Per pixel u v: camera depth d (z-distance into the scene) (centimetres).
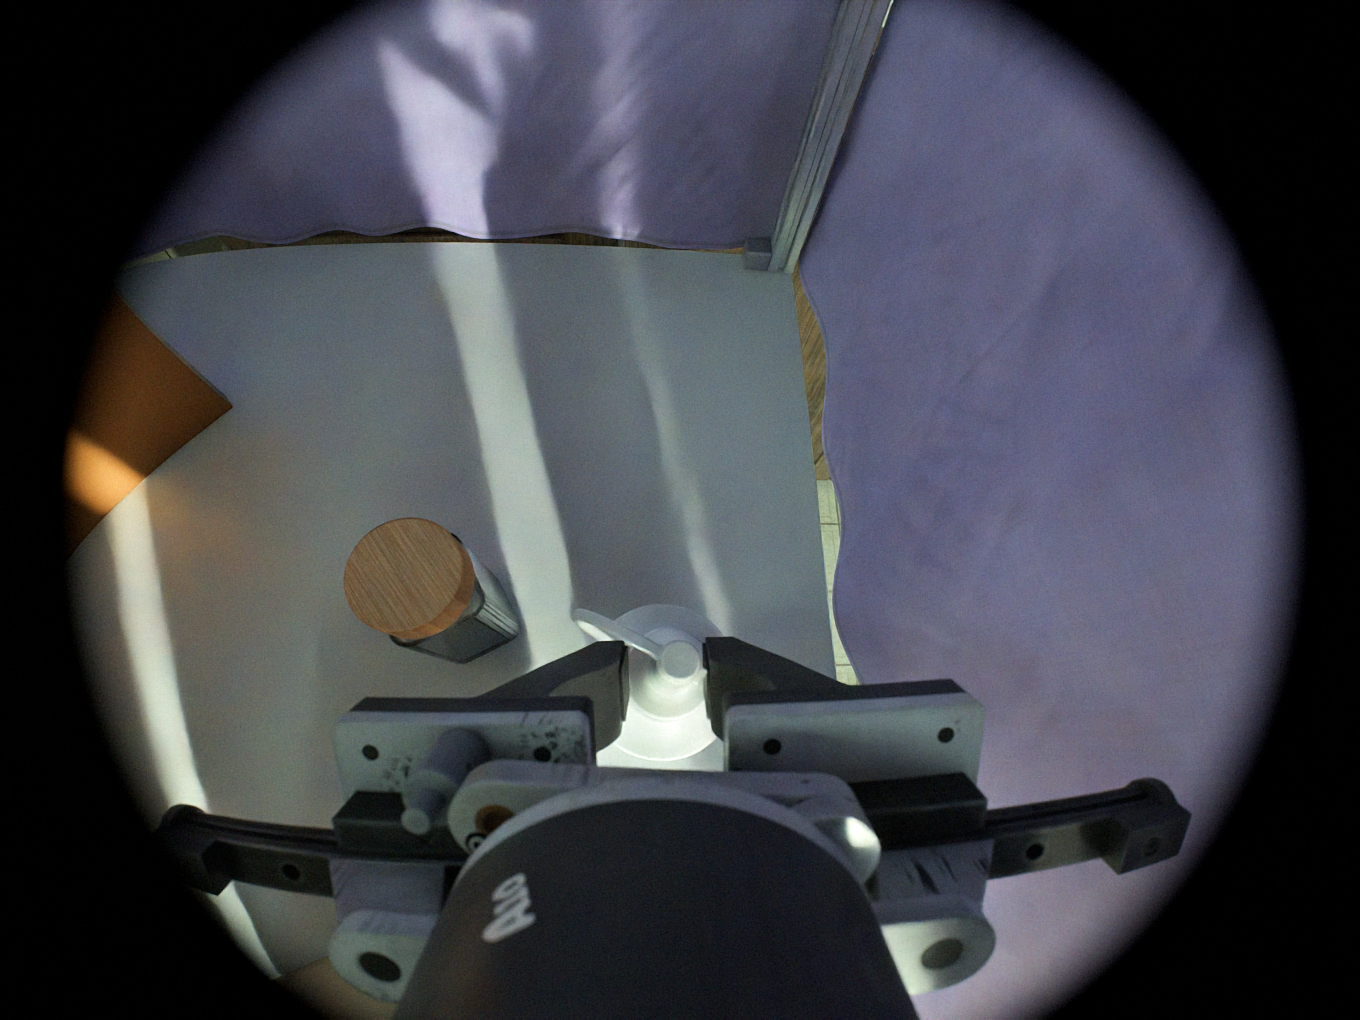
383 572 20.3
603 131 33.2
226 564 30.1
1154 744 12.8
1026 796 17.6
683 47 27.7
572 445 35.0
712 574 32.9
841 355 35.7
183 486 31.5
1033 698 17.6
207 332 35.6
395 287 38.2
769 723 8.4
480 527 32.5
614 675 13.8
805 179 33.8
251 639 28.8
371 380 35.3
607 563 32.5
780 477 35.6
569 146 34.5
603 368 37.3
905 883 7.0
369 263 38.8
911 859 7.5
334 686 28.5
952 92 21.7
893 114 26.4
